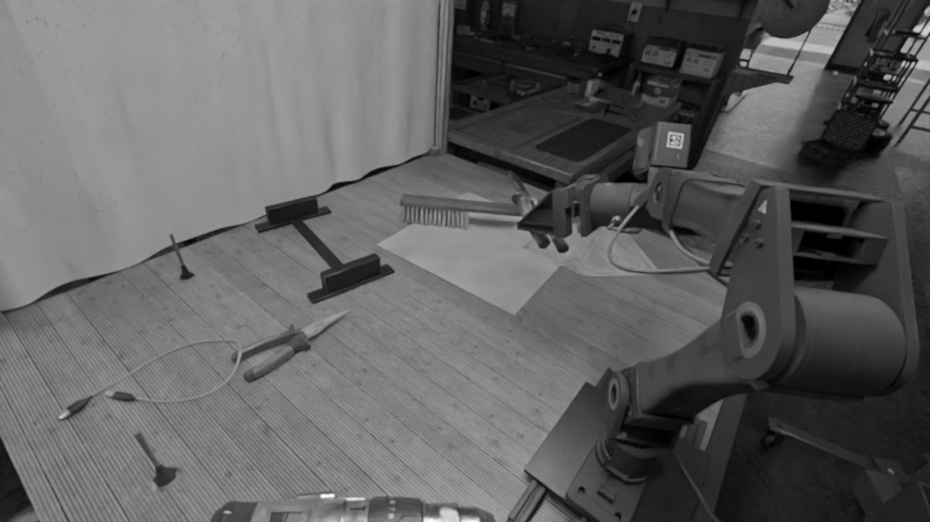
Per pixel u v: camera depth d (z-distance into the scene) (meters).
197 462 0.551
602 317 0.841
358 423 0.614
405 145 1.352
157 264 0.865
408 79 1.245
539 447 0.577
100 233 0.793
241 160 0.945
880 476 1.384
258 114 0.939
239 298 0.804
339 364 0.697
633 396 0.479
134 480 0.527
